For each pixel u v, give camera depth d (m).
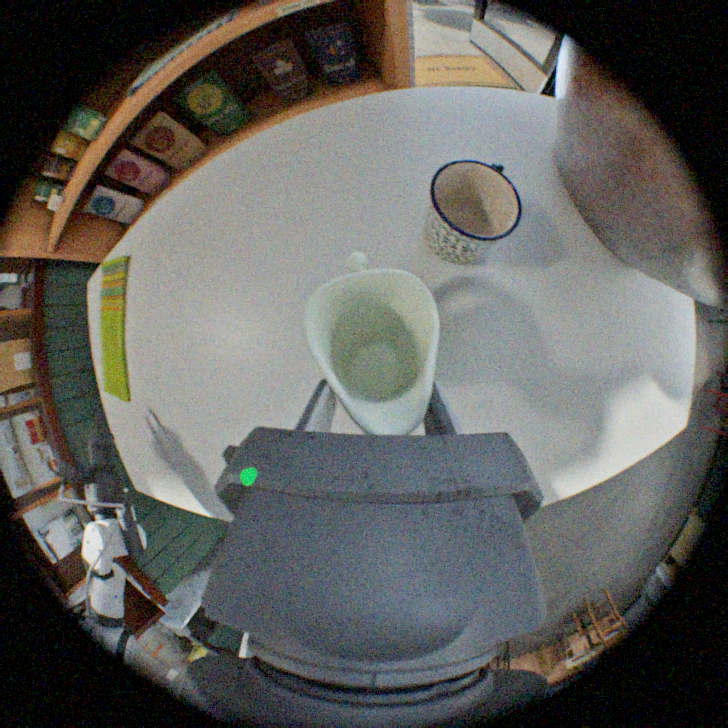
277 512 0.051
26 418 0.645
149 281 0.335
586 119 0.068
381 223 0.255
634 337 0.202
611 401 0.224
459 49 0.563
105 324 0.373
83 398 0.478
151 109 0.254
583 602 0.976
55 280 0.356
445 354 0.265
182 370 0.342
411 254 0.255
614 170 0.080
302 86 0.357
